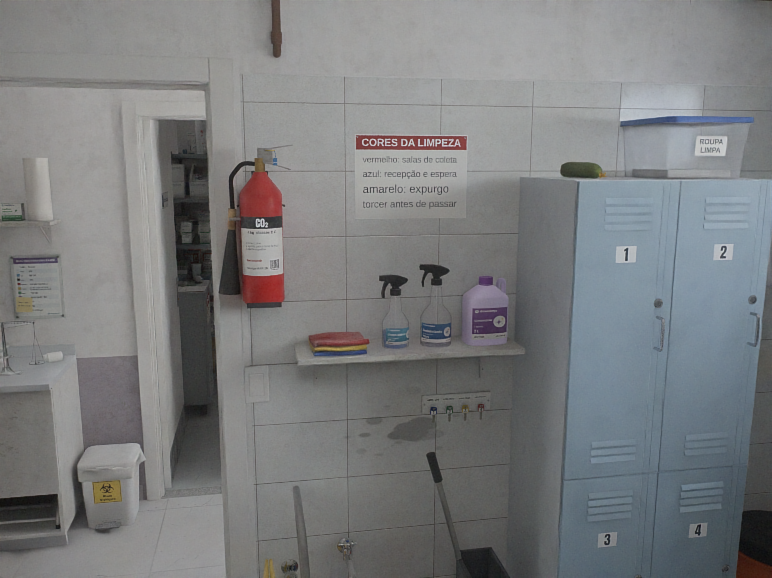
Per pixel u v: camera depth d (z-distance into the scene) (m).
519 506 2.360
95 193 3.531
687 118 1.954
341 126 2.127
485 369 2.360
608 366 1.971
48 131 3.439
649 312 1.964
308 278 2.192
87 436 3.743
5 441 3.202
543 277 2.102
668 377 2.013
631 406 2.008
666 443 2.052
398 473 2.370
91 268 3.592
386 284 2.125
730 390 2.060
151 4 1.970
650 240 1.924
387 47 2.111
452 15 2.130
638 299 1.950
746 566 2.398
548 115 2.241
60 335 3.624
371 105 2.132
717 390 2.052
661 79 2.291
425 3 2.109
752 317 2.029
